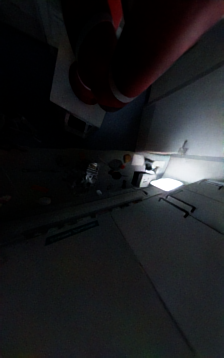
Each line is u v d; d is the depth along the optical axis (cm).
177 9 6.9
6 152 44.9
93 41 17.8
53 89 40.2
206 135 87.7
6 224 54.3
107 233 25.2
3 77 75.4
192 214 35.0
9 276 15.2
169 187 97.9
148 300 13.6
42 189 61.9
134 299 13.6
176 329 11.2
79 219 55.2
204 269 17.8
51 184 64.6
